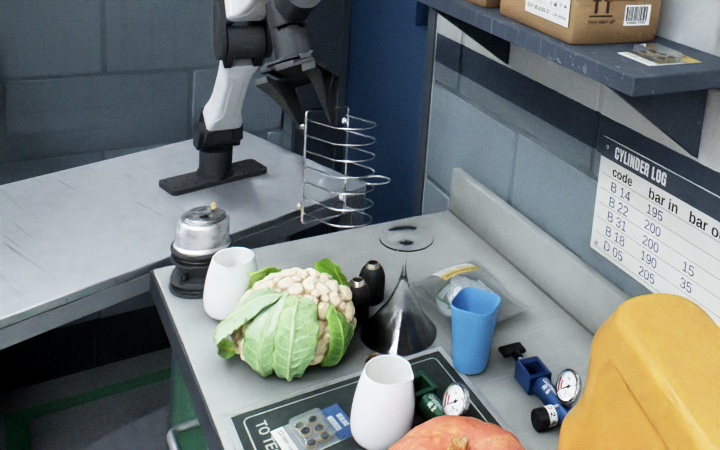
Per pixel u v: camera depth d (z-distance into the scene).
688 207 1.143
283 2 1.222
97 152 2.388
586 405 0.770
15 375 2.417
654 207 1.201
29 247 1.405
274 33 1.266
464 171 1.650
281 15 1.268
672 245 1.173
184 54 2.450
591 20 1.070
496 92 1.569
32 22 2.226
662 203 1.186
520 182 1.509
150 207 1.571
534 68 1.459
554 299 1.379
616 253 1.277
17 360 2.410
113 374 2.507
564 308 1.355
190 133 2.516
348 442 1.028
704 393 0.646
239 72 1.528
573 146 1.371
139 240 1.449
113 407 2.376
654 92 0.960
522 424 1.085
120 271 1.350
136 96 2.406
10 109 2.247
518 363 1.164
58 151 2.332
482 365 1.170
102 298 1.330
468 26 1.455
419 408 1.079
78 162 2.367
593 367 0.757
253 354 1.104
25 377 2.432
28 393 2.416
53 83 2.285
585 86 1.338
